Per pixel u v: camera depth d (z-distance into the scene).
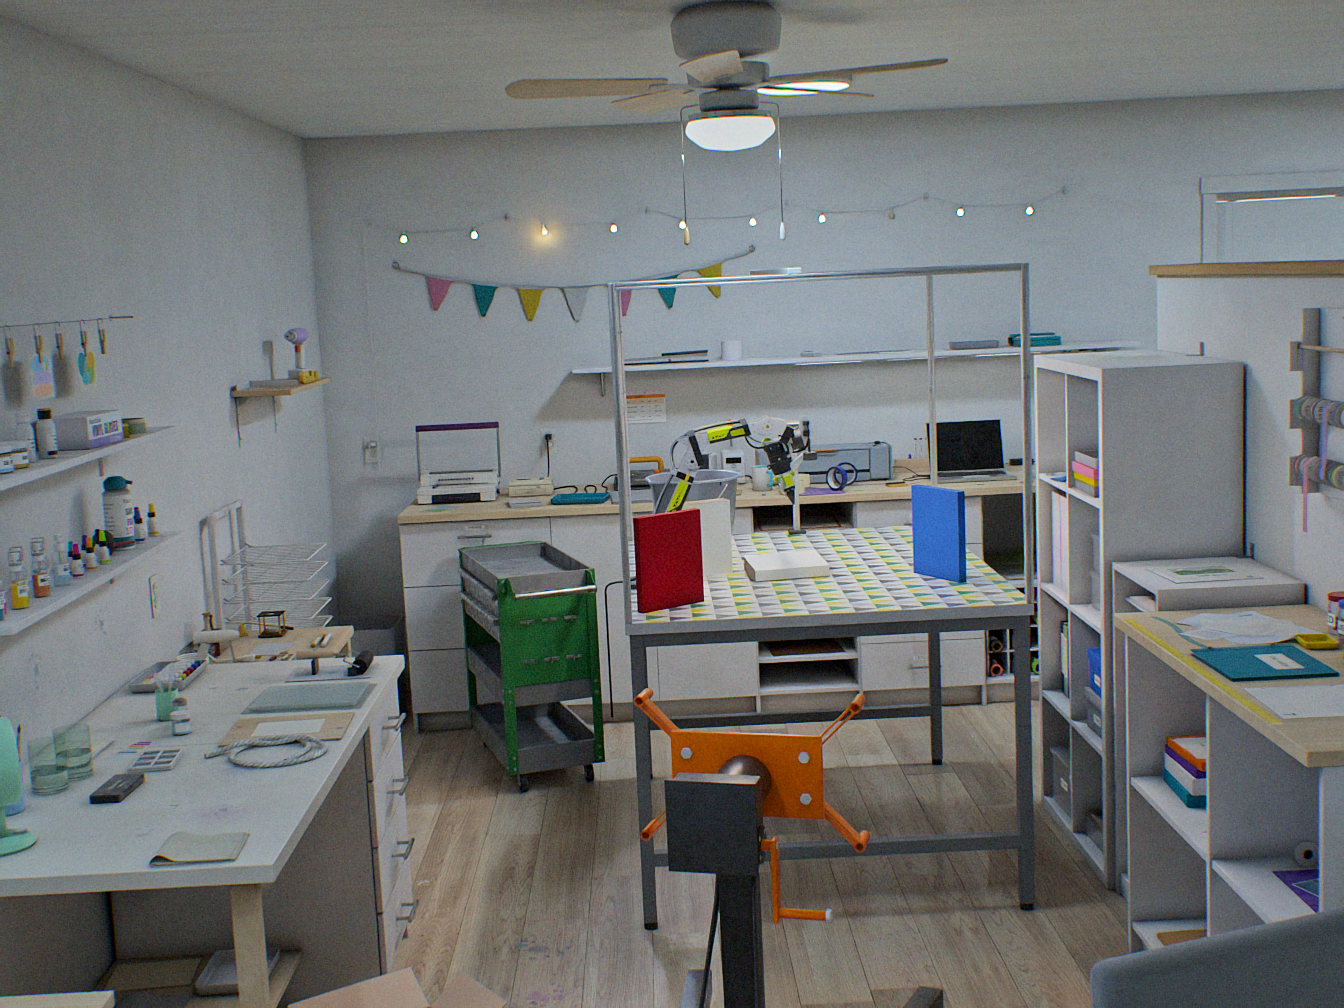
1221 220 7.070
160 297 4.770
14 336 3.653
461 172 6.972
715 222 7.017
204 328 5.229
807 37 4.609
